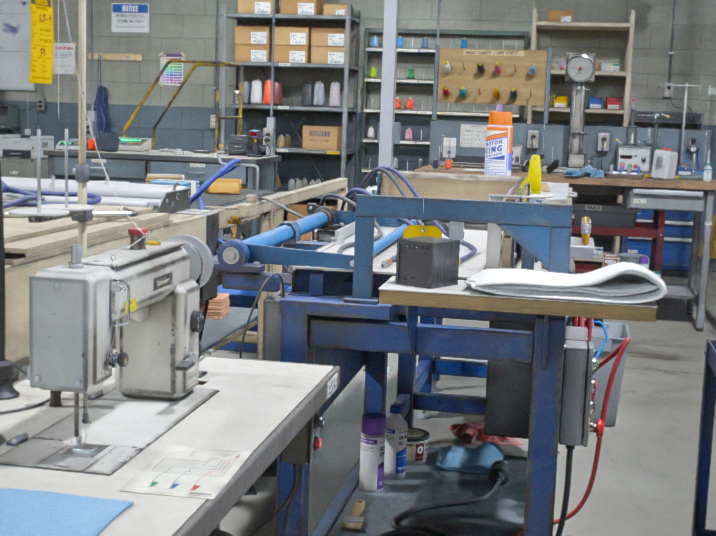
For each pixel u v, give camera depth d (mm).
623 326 4824
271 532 3332
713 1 9104
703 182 6571
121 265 1646
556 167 6915
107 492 1445
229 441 1681
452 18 9521
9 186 3415
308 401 1934
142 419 1771
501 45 9473
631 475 3978
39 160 1880
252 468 1598
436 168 7002
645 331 6669
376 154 9801
